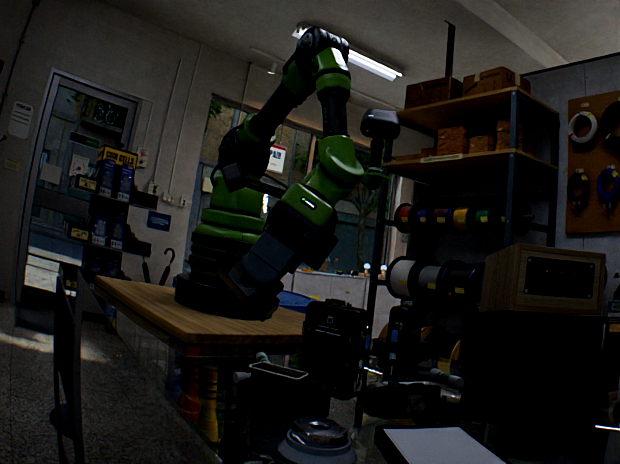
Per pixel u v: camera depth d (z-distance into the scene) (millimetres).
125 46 3940
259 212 784
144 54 4077
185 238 4180
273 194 536
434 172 2937
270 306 422
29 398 1373
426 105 2786
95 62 3700
